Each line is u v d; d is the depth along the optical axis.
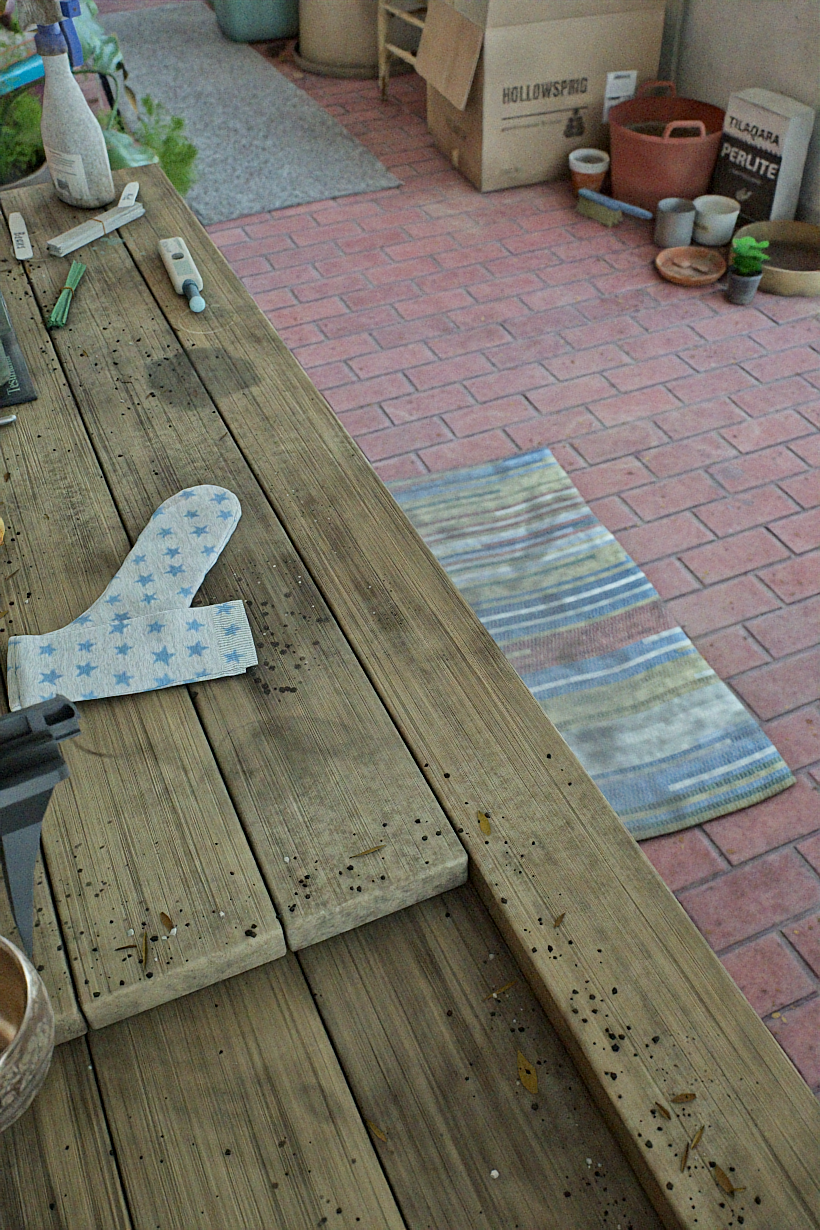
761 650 1.925
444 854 0.603
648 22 3.164
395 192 3.378
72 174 1.206
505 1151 0.516
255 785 0.640
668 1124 0.494
